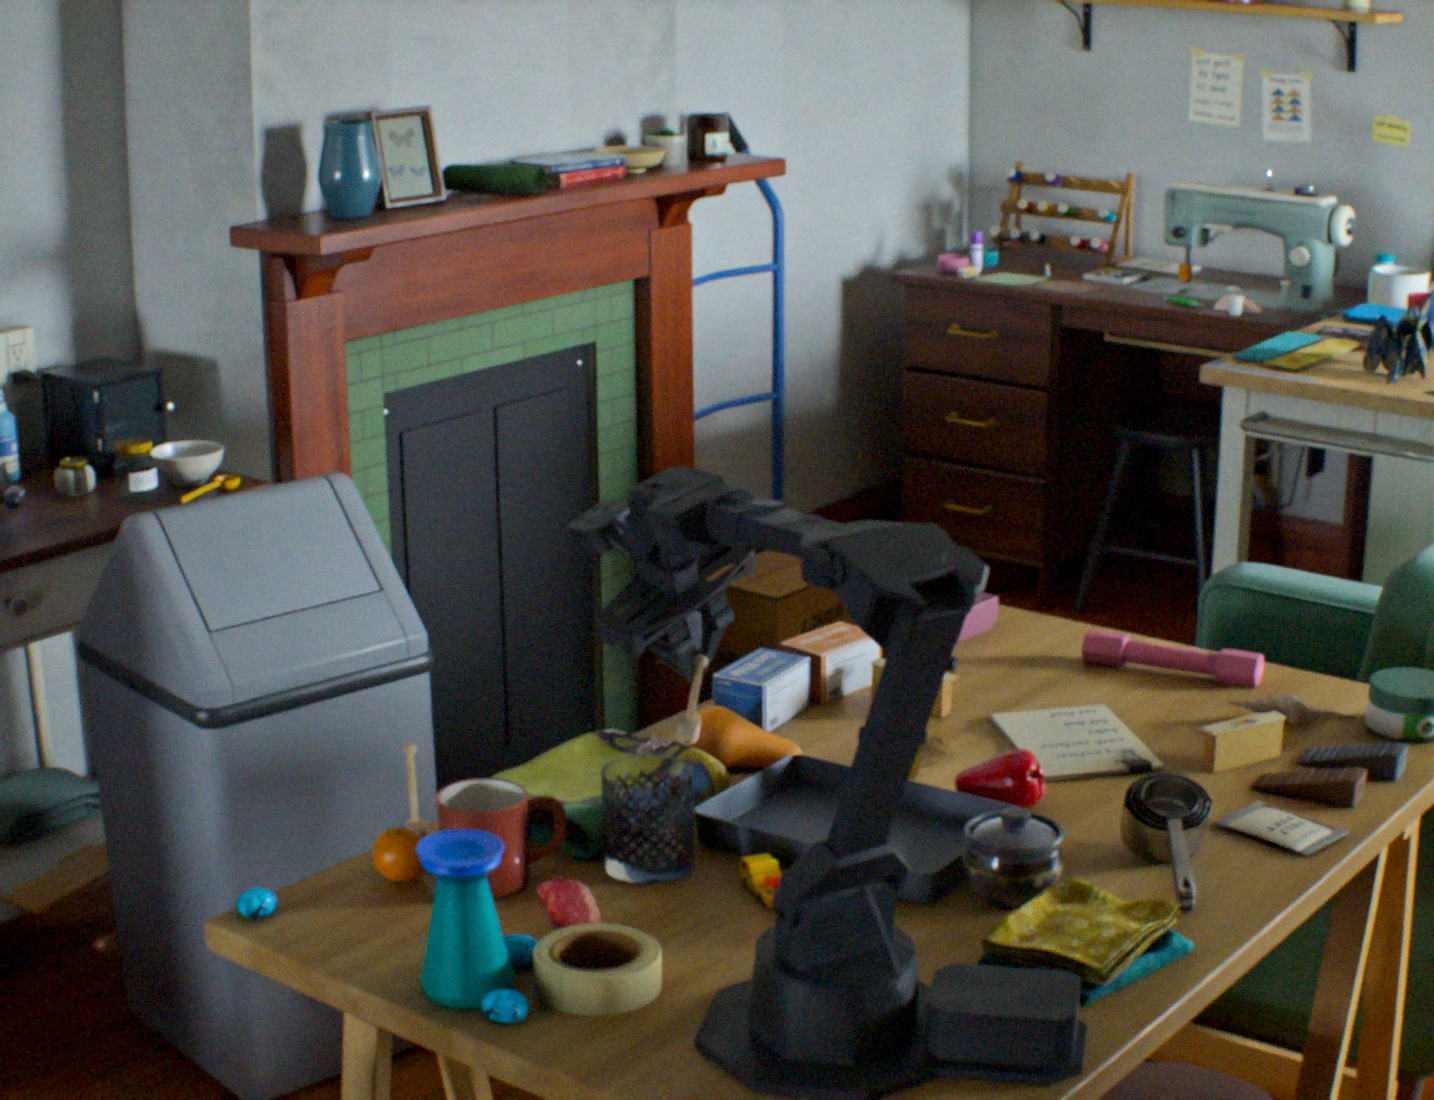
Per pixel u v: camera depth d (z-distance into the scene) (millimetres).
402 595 2944
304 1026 2940
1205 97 5010
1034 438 4886
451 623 3835
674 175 3752
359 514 2972
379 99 3456
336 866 2037
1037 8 5219
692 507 1719
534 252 3754
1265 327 4467
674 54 4002
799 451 5114
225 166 3326
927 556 1547
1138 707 2427
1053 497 4920
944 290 4933
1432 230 4675
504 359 3795
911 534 1566
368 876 2017
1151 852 2029
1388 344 3464
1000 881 1921
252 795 2802
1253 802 2168
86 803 3448
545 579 4011
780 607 4336
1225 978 1844
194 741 2768
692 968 1846
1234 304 4524
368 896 1976
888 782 1613
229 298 3394
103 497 3205
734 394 4878
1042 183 5240
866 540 1549
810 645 2453
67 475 3201
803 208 4949
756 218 4820
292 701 2803
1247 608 3314
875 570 1513
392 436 3646
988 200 5446
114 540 3060
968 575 1530
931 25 5217
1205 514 4805
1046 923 1859
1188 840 2019
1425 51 4647
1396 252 4819
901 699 1556
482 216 3402
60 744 3587
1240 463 3641
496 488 3871
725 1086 1657
